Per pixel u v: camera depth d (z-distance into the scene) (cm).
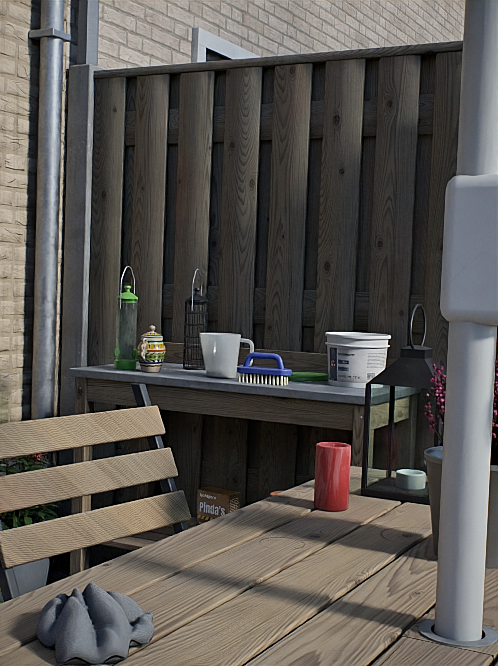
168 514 188.7
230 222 332.5
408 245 303.5
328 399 266.5
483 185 96.5
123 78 351.0
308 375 302.8
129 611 99.3
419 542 139.9
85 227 358.0
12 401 344.6
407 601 111.8
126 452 355.6
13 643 94.8
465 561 99.5
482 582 100.6
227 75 331.2
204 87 335.6
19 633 97.5
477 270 97.0
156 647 95.0
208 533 138.1
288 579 118.2
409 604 110.8
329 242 315.8
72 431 178.0
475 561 99.7
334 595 113.0
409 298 304.8
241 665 92.9
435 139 298.5
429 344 301.4
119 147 352.7
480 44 96.9
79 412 308.0
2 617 101.8
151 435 193.6
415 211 305.4
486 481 99.8
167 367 322.4
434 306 300.3
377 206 307.8
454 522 99.7
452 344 99.7
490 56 96.7
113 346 356.8
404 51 301.5
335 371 283.1
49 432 173.9
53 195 342.0
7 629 98.5
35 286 344.4
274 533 139.6
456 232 97.9
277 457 327.1
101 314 358.8
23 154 342.5
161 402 294.2
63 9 340.7
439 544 101.6
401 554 133.1
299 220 320.5
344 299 314.0
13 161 338.0
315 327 319.1
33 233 349.3
